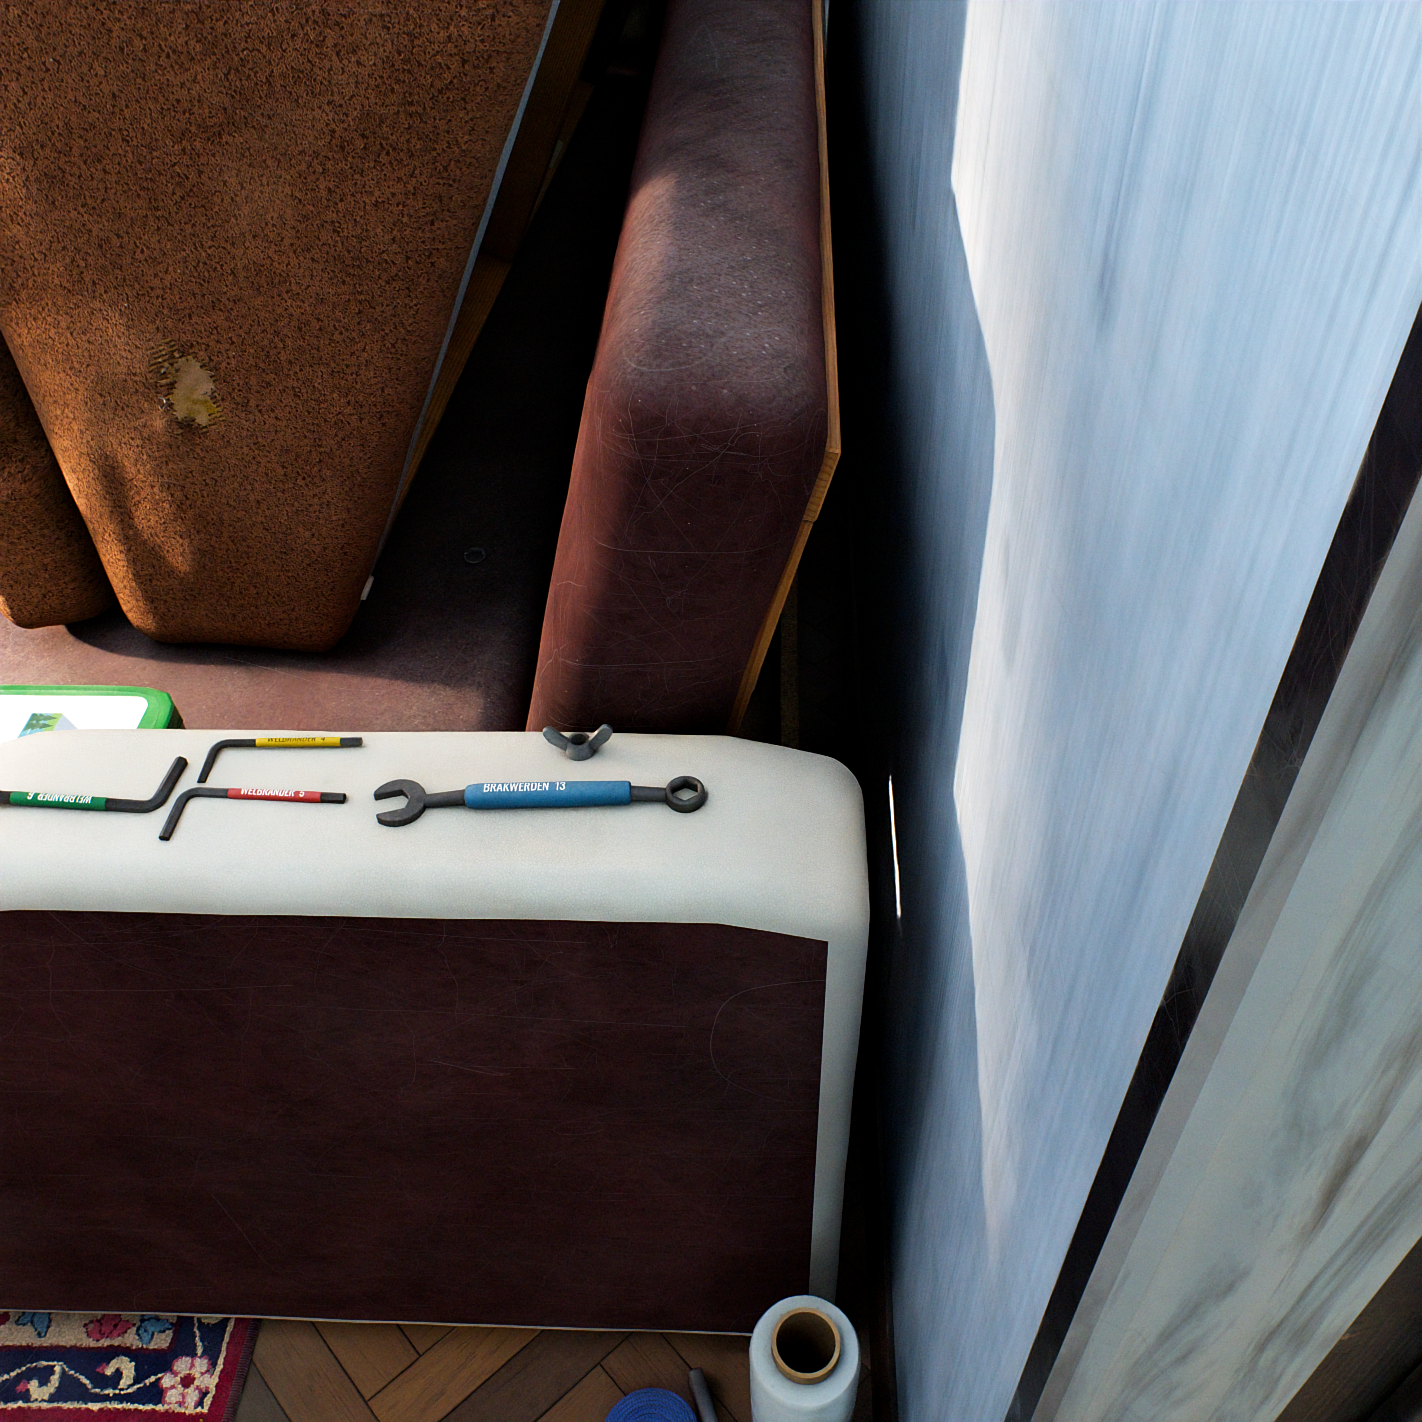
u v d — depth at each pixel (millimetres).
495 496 1288
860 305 1614
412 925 670
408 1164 855
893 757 1075
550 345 1498
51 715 983
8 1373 1074
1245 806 259
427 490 1294
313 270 844
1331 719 219
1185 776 301
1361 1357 410
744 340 638
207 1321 1099
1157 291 328
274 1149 850
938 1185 748
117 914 676
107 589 1124
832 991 696
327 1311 1034
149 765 712
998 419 568
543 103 1444
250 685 1100
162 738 729
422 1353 1082
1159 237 327
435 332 892
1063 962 427
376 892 659
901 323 1045
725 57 904
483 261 1558
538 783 678
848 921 661
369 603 1173
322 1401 1058
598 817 675
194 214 825
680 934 666
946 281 757
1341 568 216
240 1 736
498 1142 830
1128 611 352
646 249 702
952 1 743
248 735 727
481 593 1182
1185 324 305
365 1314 1034
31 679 1116
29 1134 848
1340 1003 271
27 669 1129
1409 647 201
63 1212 929
